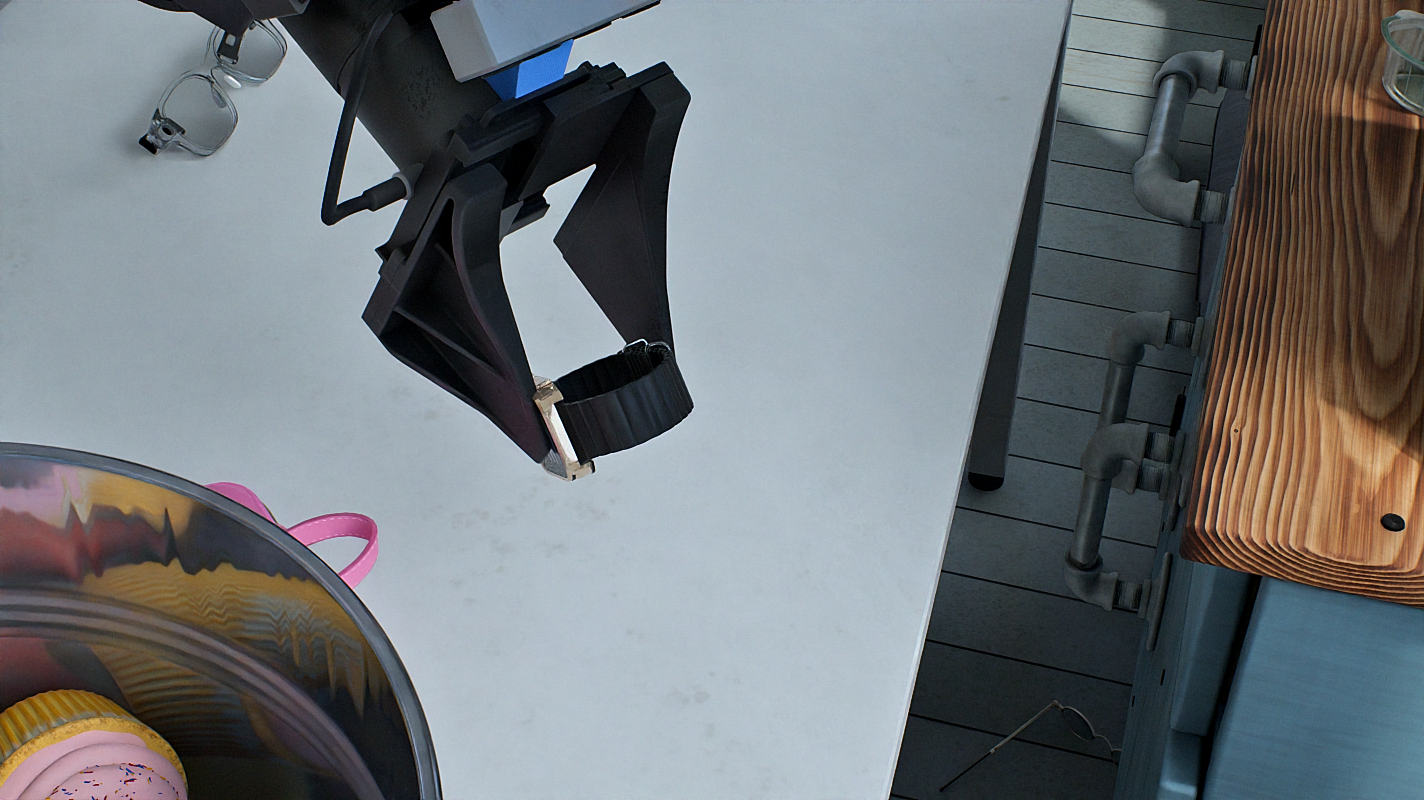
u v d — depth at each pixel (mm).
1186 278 2147
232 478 868
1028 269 1705
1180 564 1099
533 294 970
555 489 863
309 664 524
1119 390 1278
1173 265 2165
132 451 881
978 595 1782
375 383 918
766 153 1066
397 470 872
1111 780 1622
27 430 892
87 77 1124
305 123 1088
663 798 735
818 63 1138
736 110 1099
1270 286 831
